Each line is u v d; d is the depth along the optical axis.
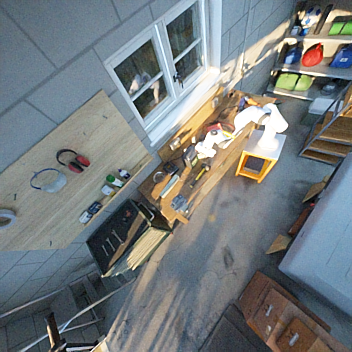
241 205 2.064
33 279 1.268
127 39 0.797
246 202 2.063
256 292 1.347
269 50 2.107
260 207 1.984
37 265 1.216
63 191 0.998
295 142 2.260
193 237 2.050
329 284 0.960
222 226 2.009
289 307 0.926
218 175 2.128
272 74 2.747
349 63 1.976
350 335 1.306
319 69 2.154
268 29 1.776
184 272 1.888
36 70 0.624
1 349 1.205
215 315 1.617
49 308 1.678
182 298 1.770
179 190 1.457
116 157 1.163
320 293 0.977
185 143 1.715
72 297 1.391
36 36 0.575
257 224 1.902
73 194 1.067
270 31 1.835
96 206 1.214
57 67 0.665
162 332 1.679
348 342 1.292
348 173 1.236
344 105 1.439
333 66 2.091
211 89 1.611
